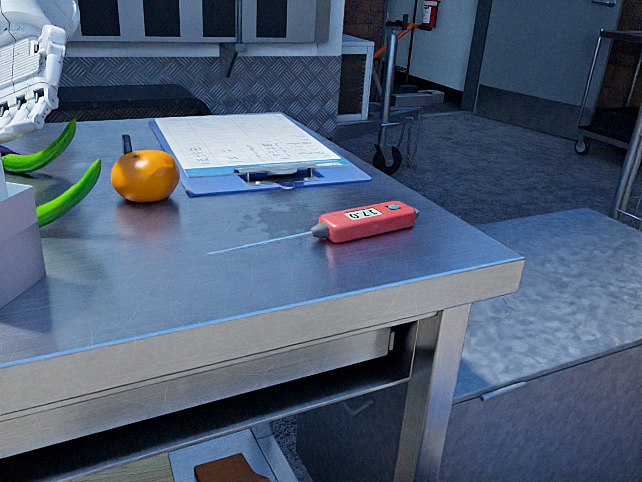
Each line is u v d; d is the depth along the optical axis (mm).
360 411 991
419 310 522
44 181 660
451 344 611
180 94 2068
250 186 676
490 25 4908
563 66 4523
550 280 1133
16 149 755
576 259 1225
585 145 4169
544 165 3950
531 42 4672
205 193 650
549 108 4684
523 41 4721
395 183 727
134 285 467
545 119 4731
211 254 504
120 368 409
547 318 1006
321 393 623
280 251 538
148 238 545
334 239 556
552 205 3264
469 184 3503
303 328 470
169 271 491
